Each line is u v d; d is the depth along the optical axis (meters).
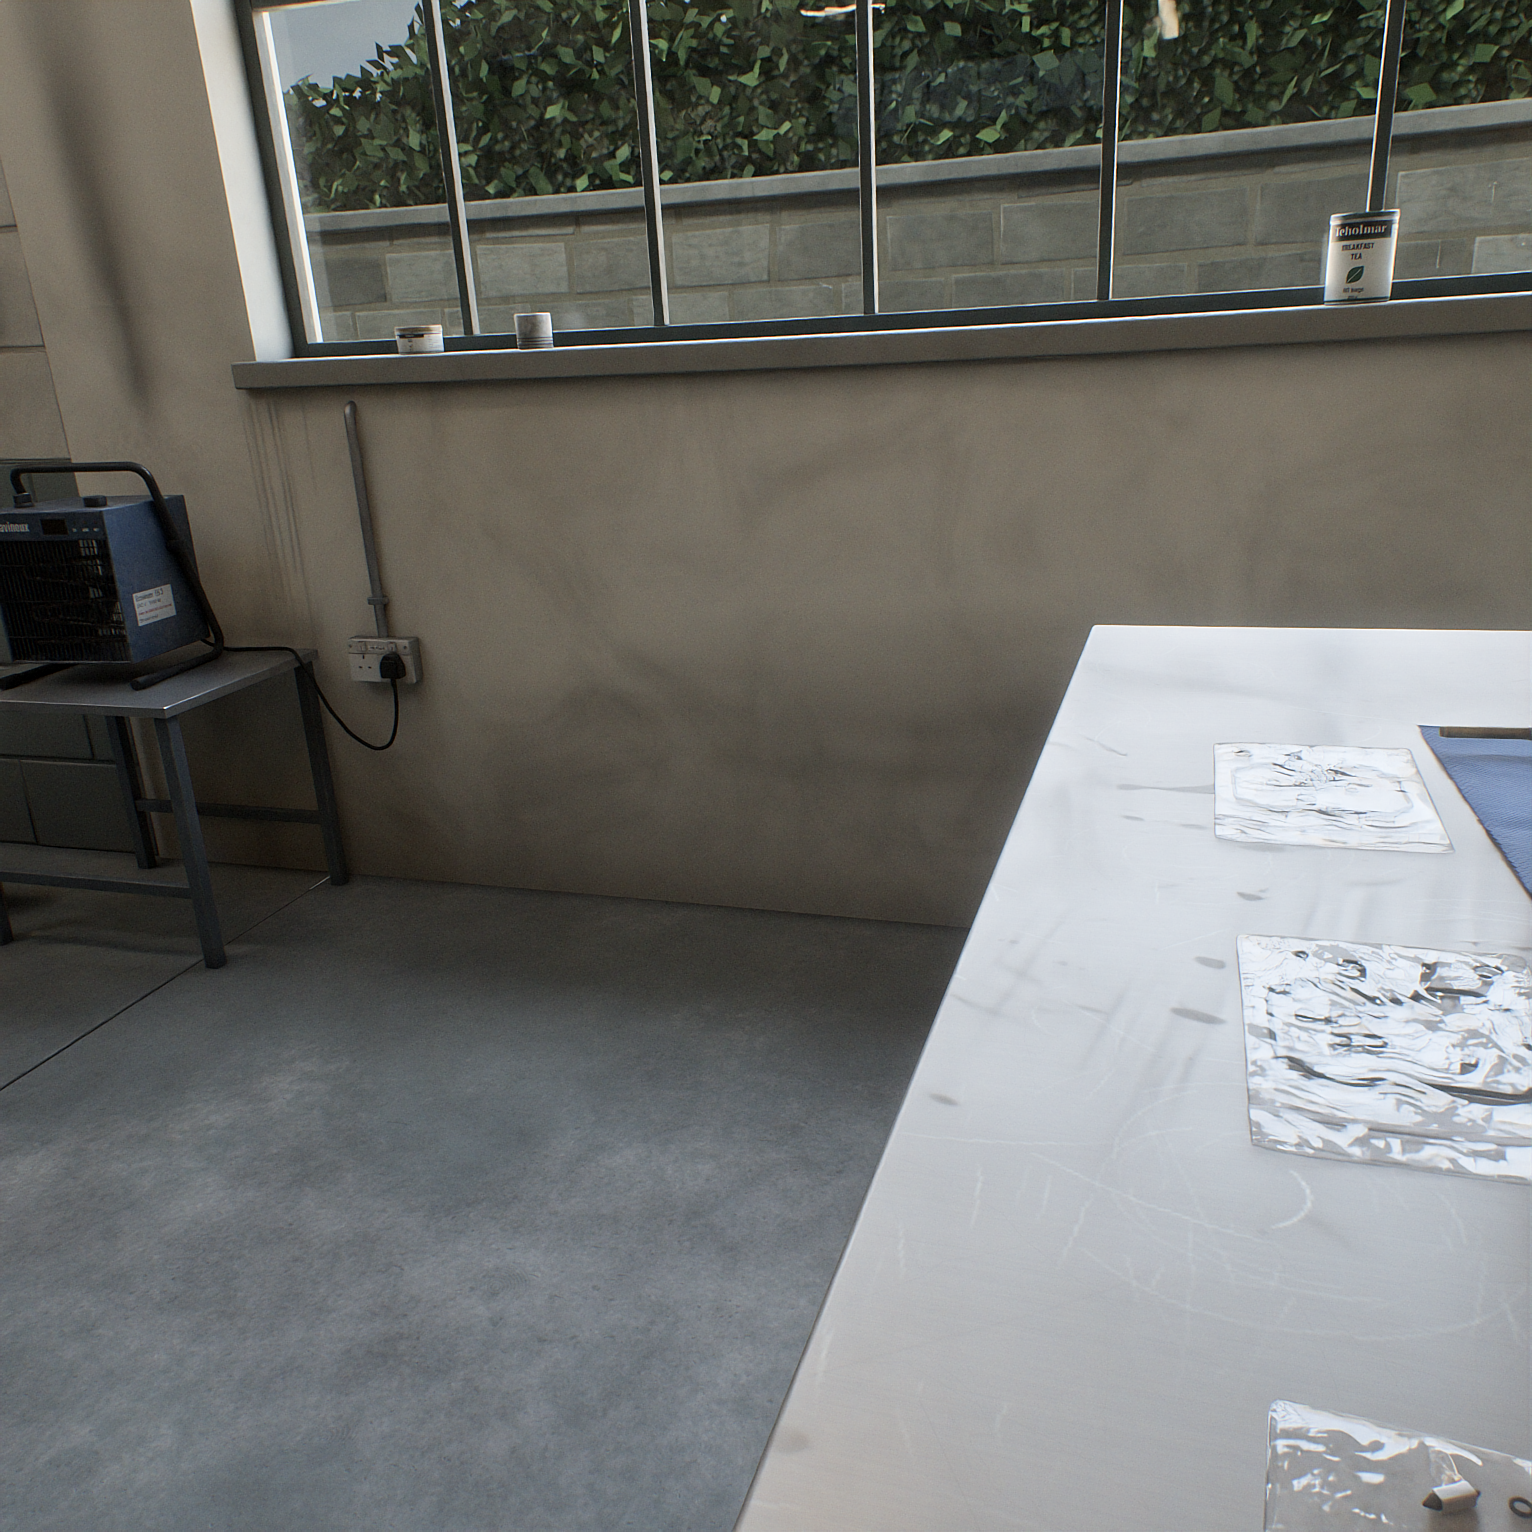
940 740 2.438
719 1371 1.510
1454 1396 0.284
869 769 2.500
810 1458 0.276
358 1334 1.599
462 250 2.552
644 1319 1.594
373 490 2.637
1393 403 2.041
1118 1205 0.347
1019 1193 0.353
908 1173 0.363
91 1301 1.685
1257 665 0.834
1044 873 0.549
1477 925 0.486
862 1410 0.287
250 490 2.726
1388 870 0.535
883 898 2.578
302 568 2.748
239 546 2.778
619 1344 1.558
